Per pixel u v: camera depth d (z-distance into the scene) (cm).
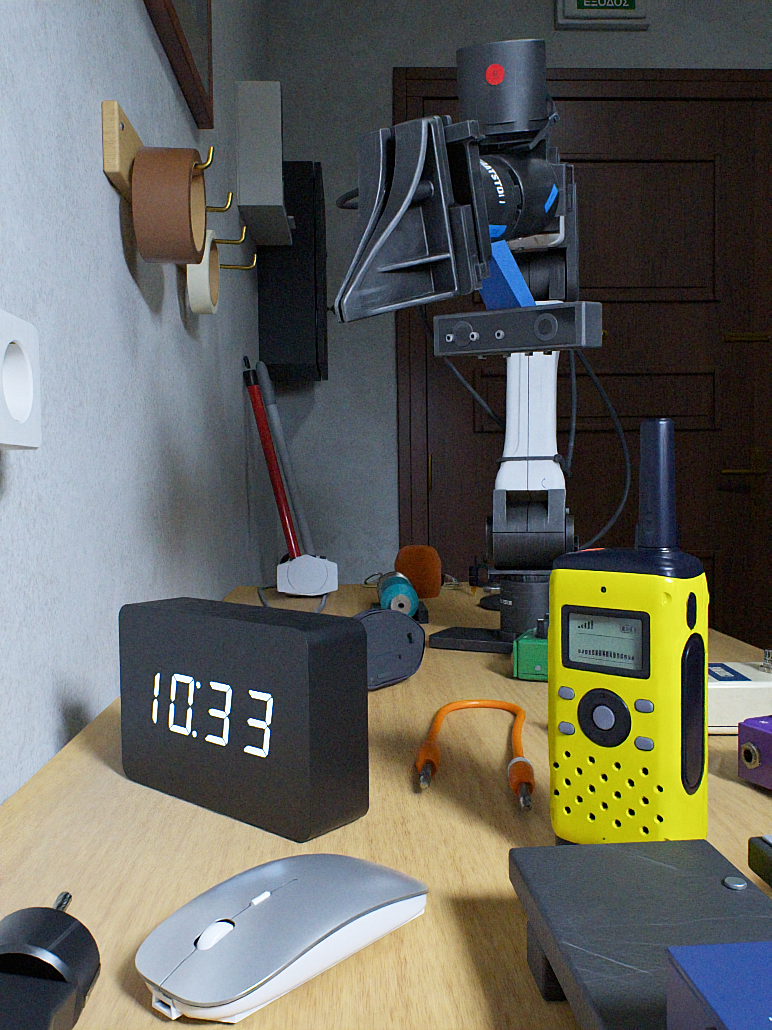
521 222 59.1
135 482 85.6
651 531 36.3
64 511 64.1
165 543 99.1
